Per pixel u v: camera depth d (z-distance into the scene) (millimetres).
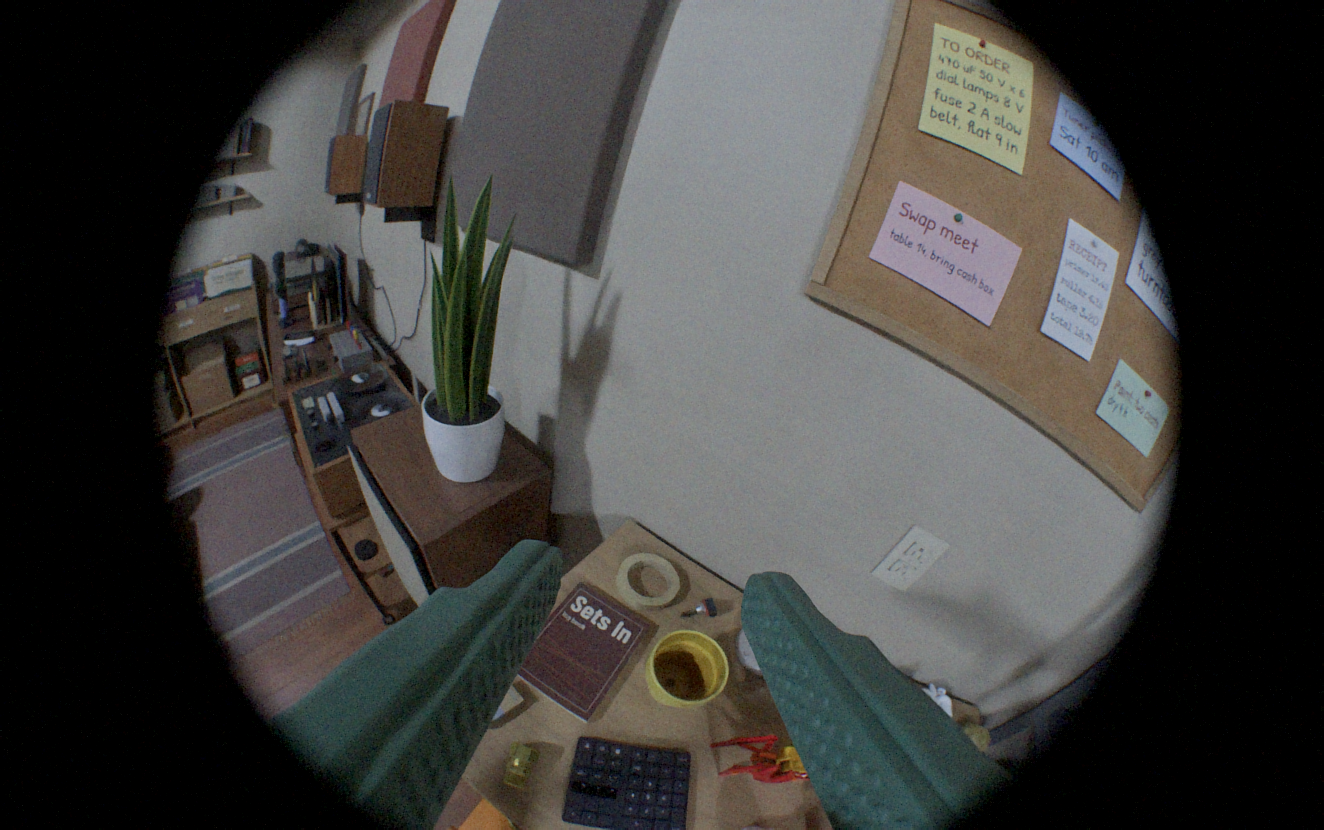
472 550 552
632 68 373
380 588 898
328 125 1154
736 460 531
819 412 443
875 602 471
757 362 468
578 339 623
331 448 617
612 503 715
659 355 545
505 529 617
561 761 280
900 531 423
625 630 459
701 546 625
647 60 386
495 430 553
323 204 1448
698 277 473
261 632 545
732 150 387
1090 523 249
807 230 379
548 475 667
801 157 349
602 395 633
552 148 470
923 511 398
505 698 320
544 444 776
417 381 1122
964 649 395
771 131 354
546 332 662
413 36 585
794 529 514
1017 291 259
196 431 893
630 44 346
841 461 445
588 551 828
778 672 55
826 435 447
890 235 320
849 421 425
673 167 434
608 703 367
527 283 651
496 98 494
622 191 486
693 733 351
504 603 51
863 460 428
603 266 547
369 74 907
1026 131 182
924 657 441
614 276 542
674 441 581
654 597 517
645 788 265
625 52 354
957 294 297
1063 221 197
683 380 537
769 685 57
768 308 437
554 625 434
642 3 308
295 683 503
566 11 361
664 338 531
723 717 378
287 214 1245
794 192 370
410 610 961
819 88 302
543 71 426
